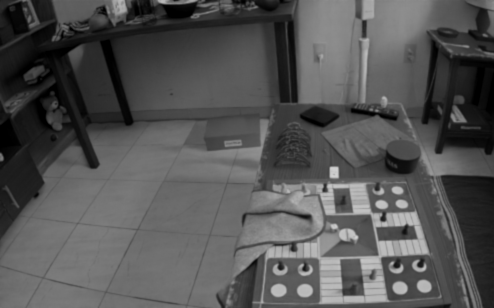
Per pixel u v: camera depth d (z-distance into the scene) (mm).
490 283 999
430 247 691
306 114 1211
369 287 643
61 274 1280
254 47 1880
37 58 2098
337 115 1188
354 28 1716
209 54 1948
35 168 1663
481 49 1323
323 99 1997
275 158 1050
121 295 1185
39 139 2121
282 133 1160
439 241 716
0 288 1218
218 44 1903
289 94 1420
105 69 2112
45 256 1366
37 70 1916
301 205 850
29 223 1554
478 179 1430
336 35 1758
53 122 2172
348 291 643
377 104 1256
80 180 1808
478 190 1379
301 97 2015
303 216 798
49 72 2146
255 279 692
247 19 1233
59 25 1474
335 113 1196
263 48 1875
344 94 1954
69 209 1615
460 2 1496
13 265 1328
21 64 1953
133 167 1850
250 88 2037
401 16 1624
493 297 950
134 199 1628
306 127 1175
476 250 1128
